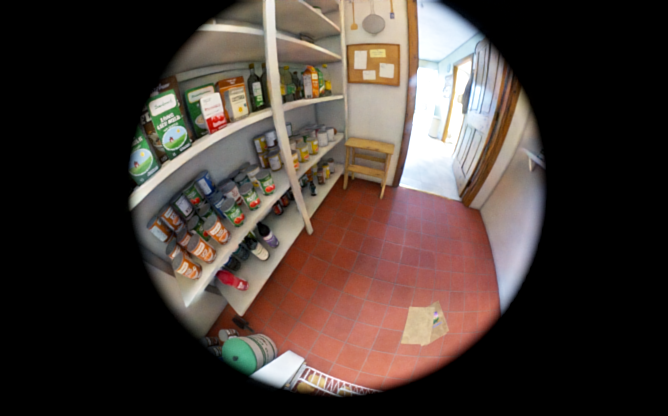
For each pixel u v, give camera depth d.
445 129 2.378
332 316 0.515
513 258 0.302
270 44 0.255
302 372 0.201
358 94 0.955
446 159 1.878
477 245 0.672
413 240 0.872
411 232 0.930
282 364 0.185
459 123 2.640
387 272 0.715
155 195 0.197
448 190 1.265
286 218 0.931
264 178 0.533
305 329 0.440
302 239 0.946
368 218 1.078
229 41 0.169
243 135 0.617
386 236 0.933
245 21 0.227
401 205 1.160
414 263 0.728
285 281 0.683
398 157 1.159
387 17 0.404
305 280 0.700
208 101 0.229
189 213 0.330
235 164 0.620
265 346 0.269
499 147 0.543
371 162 1.320
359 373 0.213
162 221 0.208
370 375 0.195
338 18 0.511
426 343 0.275
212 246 0.354
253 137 0.690
